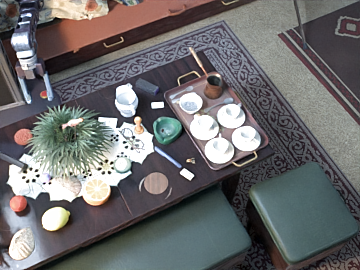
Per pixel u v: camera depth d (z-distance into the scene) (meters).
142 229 1.881
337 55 2.949
